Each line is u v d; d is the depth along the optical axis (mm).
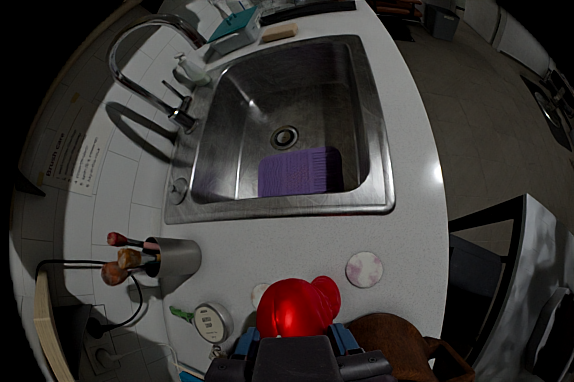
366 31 327
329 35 350
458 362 137
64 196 142
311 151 510
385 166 299
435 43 1074
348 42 333
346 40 335
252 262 344
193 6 231
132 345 275
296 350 73
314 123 518
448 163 1067
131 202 321
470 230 1010
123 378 211
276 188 524
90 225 214
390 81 307
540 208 219
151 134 344
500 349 225
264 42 400
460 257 749
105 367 162
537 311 202
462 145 1040
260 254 341
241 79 480
